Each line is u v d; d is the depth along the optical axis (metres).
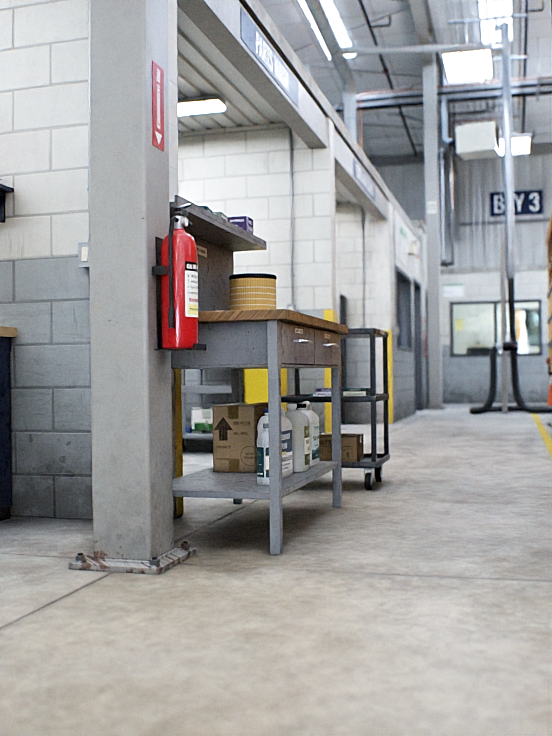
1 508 3.868
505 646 2.006
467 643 2.036
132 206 2.885
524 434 8.760
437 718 1.591
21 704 1.679
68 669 1.886
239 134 7.577
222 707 1.662
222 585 2.644
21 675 1.847
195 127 7.576
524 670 1.839
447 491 4.664
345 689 1.751
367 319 11.001
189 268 2.908
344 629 2.169
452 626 2.177
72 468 3.904
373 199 9.779
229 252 4.316
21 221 3.975
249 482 3.420
